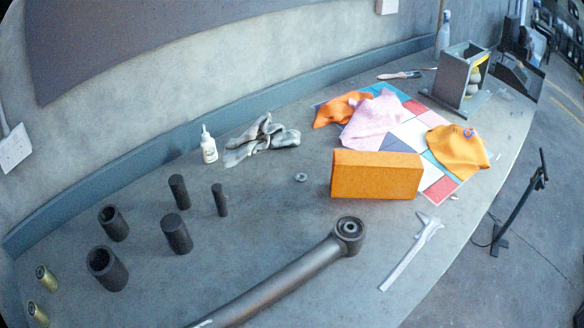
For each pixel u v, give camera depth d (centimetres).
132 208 69.3
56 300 46.9
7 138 40.6
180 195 66.0
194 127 81.5
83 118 59.2
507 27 202.8
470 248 160.2
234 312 47.2
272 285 51.1
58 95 49.5
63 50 44.9
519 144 88.6
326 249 56.6
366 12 105.8
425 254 60.5
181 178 65.0
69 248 58.5
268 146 84.7
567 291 119.2
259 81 92.4
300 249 62.5
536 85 153.7
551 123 269.1
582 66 481.0
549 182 197.3
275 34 86.0
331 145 86.2
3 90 35.7
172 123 79.4
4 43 28.4
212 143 78.1
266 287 50.8
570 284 122.2
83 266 55.5
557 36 530.5
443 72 97.3
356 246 58.6
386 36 122.4
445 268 57.5
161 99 73.1
